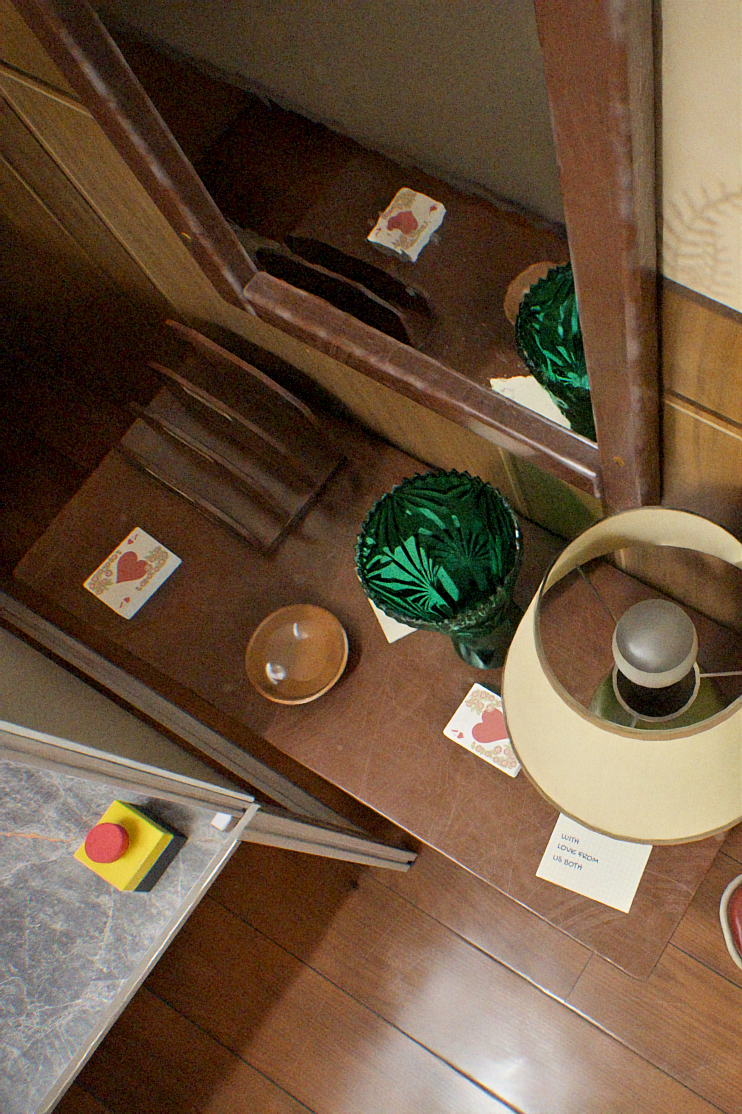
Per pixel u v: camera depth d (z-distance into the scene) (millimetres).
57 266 1211
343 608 1014
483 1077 1598
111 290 1168
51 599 1038
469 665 986
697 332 543
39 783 1011
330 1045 1627
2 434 2050
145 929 957
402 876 1709
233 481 1032
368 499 1053
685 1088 1575
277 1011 1650
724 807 659
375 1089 1602
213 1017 1652
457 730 949
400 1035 1626
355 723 974
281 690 977
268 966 1674
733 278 482
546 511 986
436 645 995
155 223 876
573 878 911
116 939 956
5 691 717
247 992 1662
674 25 367
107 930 959
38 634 1659
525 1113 1577
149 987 1674
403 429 1010
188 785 860
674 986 1625
